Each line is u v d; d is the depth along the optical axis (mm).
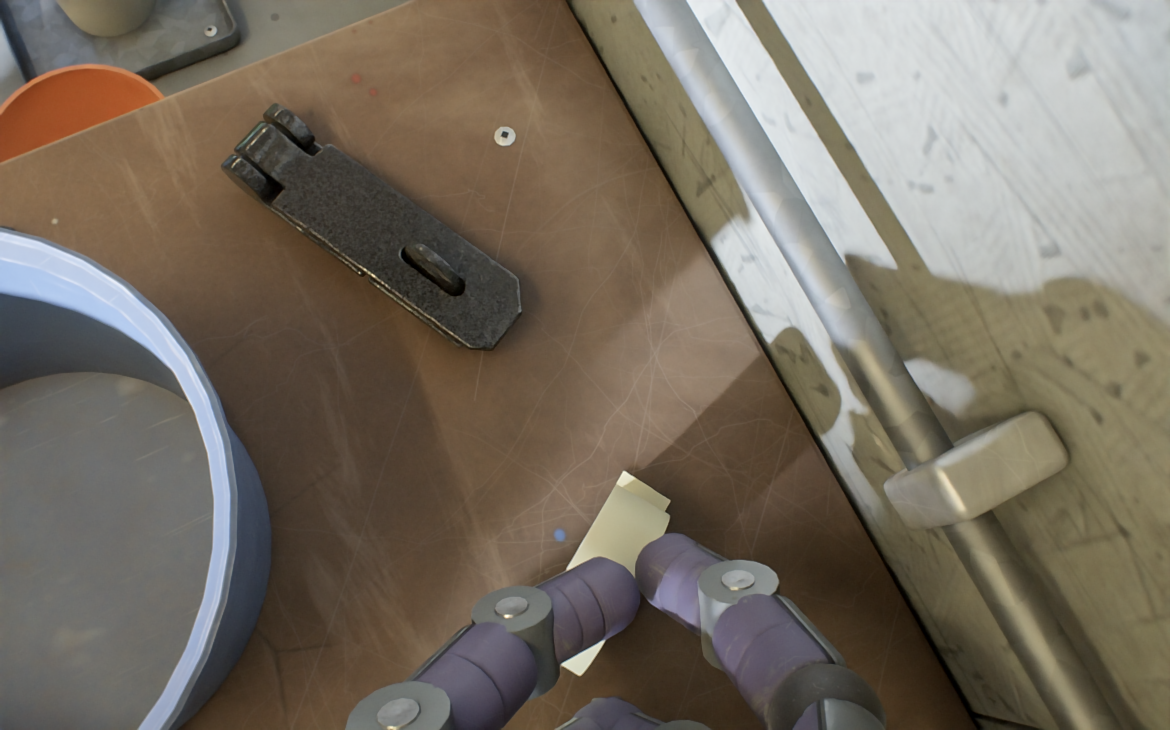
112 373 321
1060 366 190
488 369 333
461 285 336
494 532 319
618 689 308
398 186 349
